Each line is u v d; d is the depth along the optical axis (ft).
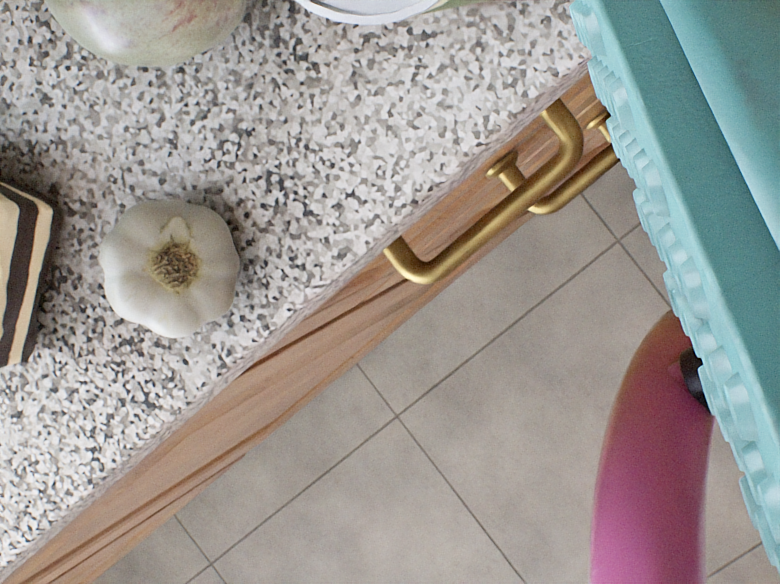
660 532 2.079
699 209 0.241
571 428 5.084
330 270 1.866
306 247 1.871
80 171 1.976
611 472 2.204
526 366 5.097
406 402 5.307
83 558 4.203
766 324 0.218
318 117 1.824
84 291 2.018
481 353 5.151
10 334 1.984
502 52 1.716
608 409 5.017
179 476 4.048
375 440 5.390
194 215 1.846
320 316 2.934
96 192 1.974
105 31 1.661
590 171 2.672
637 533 2.081
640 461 2.190
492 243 4.353
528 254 5.002
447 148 1.768
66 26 1.696
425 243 3.090
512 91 1.721
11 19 1.965
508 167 2.728
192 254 1.836
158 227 1.827
